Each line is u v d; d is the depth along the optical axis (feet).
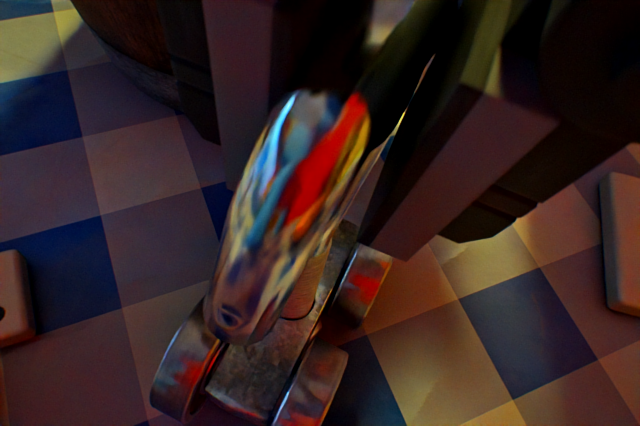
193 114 0.186
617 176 0.538
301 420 0.319
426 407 0.425
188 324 0.339
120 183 0.497
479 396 0.434
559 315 0.480
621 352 0.468
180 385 0.329
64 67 0.561
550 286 0.494
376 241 0.193
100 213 0.479
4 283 0.411
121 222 0.477
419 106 0.170
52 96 0.539
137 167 0.508
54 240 0.461
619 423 0.436
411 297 0.472
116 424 0.393
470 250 0.504
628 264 0.485
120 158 0.511
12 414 0.388
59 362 0.410
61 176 0.494
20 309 0.403
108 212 0.480
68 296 0.437
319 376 0.333
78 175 0.496
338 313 0.399
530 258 0.507
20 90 0.539
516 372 0.448
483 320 0.469
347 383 0.427
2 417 0.386
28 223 0.466
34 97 0.536
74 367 0.410
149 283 0.451
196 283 0.456
